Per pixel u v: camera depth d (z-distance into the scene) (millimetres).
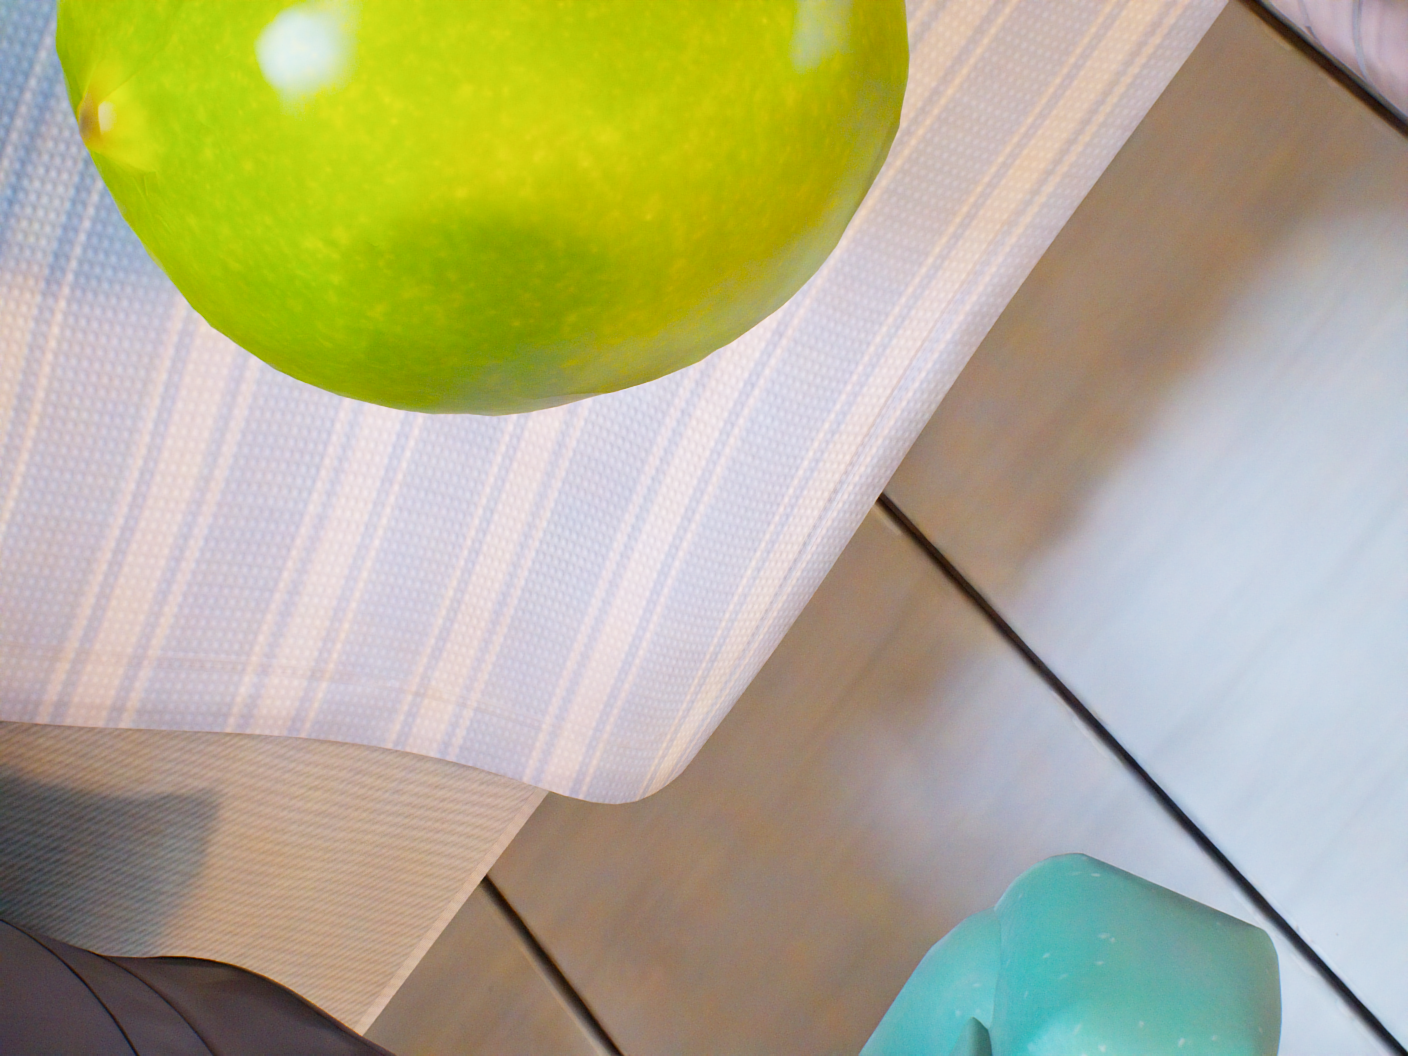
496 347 230
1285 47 465
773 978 489
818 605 497
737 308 241
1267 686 446
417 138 218
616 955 509
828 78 234
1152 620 460
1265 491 453
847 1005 480
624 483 347
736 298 239
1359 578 441
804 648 498
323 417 314
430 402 241
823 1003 482
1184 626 457
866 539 494
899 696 485
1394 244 447
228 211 225
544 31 218
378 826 364
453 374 234
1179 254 469
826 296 347
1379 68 257
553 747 370
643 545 356
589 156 221
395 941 381
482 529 339
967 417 487
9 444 291
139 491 305
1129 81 353
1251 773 445
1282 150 461
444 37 217
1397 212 448
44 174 274
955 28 331
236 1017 302
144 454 302
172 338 295
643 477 348
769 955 490
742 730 502
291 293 227
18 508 297
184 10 221
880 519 494
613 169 223
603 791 382
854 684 490
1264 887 441
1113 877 162
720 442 352
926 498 489
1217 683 452
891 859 480
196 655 325
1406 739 432
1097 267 478
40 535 301
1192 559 458
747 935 494
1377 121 453
